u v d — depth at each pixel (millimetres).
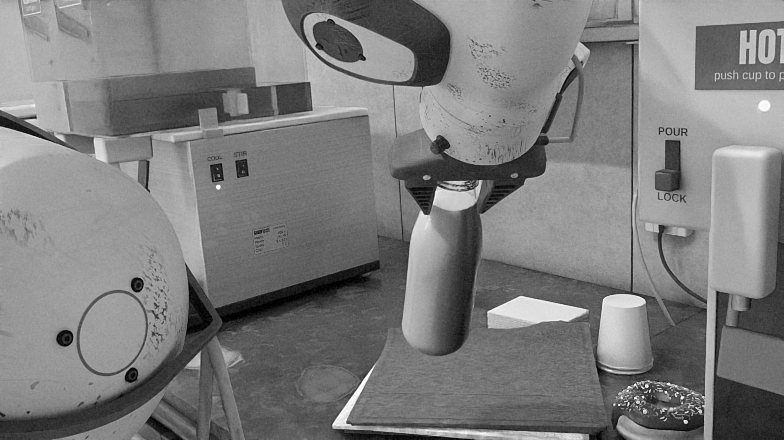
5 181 195
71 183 206
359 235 1430
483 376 949
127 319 207
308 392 992
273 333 1206
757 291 452
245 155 1253
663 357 1027
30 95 2263
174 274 230
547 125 539
